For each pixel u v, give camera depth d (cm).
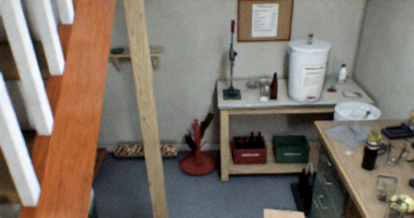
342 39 303.0
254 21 294.6
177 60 313.0
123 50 298.3
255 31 298.7
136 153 343.3
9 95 92.3
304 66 259.0
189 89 326.7
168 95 329.8
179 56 311.2
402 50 234.5
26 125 96.7
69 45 86.8
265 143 318.1
